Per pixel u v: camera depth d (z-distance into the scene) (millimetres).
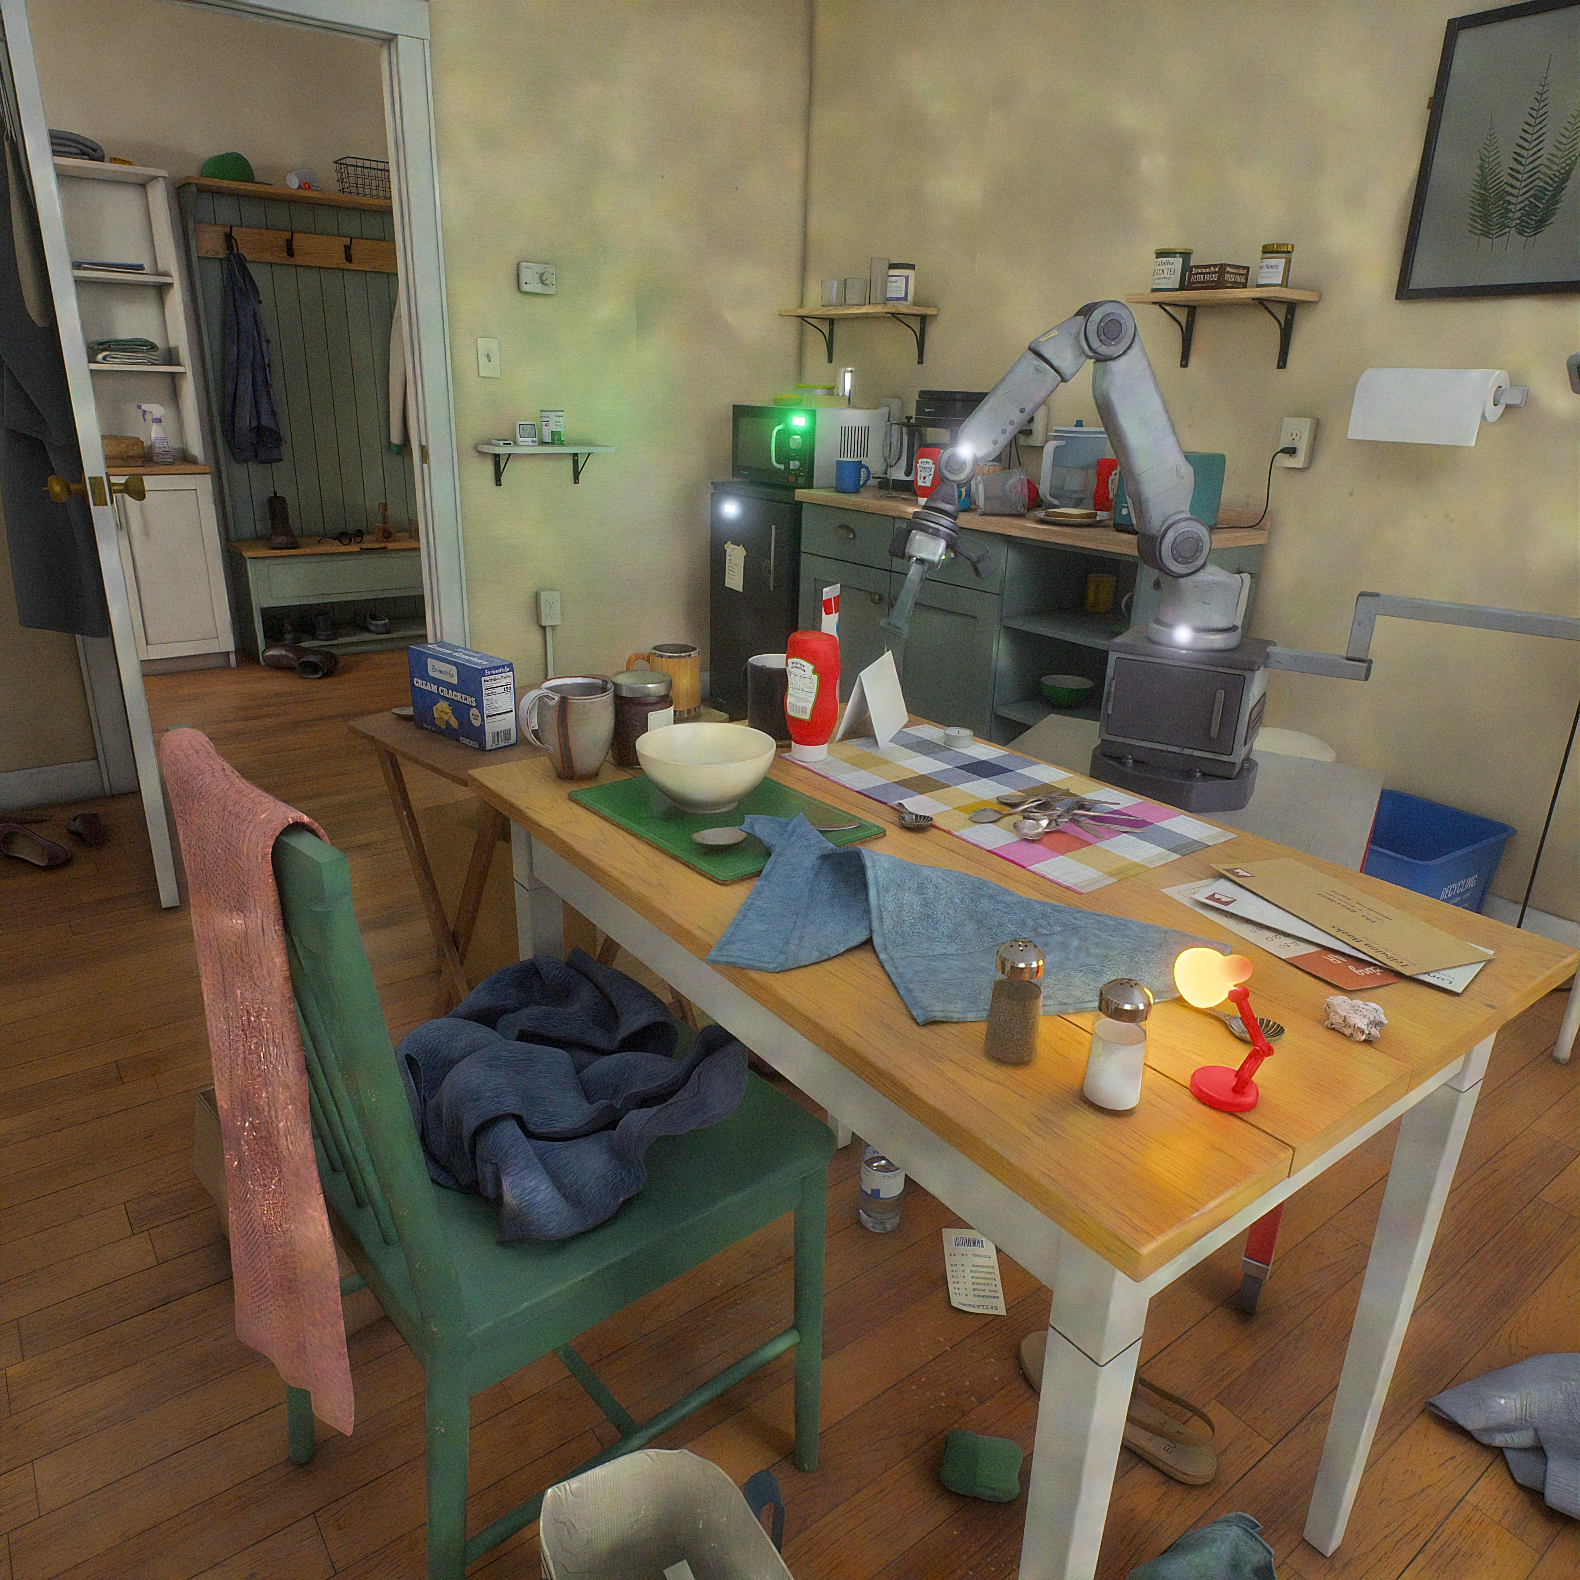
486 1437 1318
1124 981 712
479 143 3320
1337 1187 1786
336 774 3442
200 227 4344
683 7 3569
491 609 3765
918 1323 1499
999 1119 716
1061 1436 745
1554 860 2493
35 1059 1997
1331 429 2708
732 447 3888
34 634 3003
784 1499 1257
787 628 3693
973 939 929
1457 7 2343
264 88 4382
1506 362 2390
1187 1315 1527
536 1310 936
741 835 1112
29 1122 1832
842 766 1364
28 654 3008
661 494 4028
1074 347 1395
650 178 3665
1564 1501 1245
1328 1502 1195
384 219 4742
